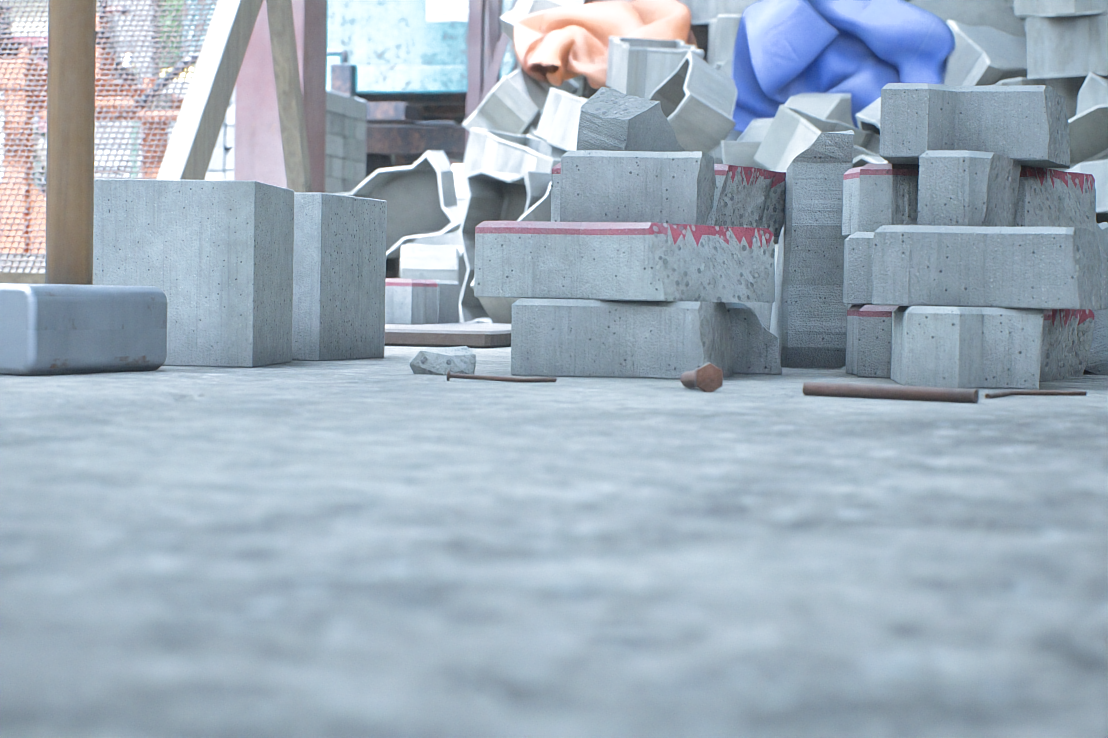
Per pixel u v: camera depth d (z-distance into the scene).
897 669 0.377
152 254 1.746
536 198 3.684
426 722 0.323
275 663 0.371
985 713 0.338
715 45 4.525
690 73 3.716
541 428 1.031
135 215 1.747
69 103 1.565
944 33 3.763
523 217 3.651
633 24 4.554
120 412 1.096
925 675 0.371
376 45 7.514
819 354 2.003
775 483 0.750
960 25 3.941
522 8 4.911
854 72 3.867
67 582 0.467
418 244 4.159
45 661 0.369
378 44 7.512
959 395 1.367
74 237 1.569
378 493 0.685
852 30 3.828
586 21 4.581
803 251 1.993
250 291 1.740
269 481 0.720
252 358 1.742
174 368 1.698
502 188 3.822
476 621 0.423
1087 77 3.568
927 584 0.490
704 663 0.379
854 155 3.523
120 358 1.593
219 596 0.450
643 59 4.129
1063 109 1.841
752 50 3.900
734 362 1.822
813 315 2.003
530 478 0.751
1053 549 0.565
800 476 0.781
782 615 0.438
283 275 1.850
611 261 1.673
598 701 0.342
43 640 0.390
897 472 0.808
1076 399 1.451
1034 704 0.346
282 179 4.768
